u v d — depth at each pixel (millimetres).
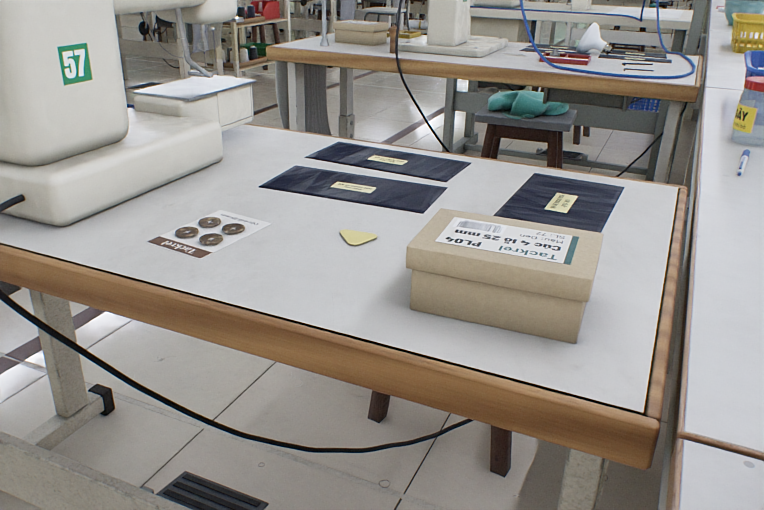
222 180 874
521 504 1372
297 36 7591
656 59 1931
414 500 1377
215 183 863
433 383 503
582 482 563
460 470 1458
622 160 3643
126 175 779
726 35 2554
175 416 1602
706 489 390
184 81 1036
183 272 630
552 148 2553
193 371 1770
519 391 476
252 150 1003
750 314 581
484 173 926
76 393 1497
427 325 552
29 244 679
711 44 2292
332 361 538
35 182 699
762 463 411
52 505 989
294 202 806
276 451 1500
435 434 1123
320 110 2391
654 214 796
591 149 3829
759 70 1181
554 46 2139
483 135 4060
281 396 1682
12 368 1764
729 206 827
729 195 865
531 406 475
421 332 541
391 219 763
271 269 639
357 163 948
